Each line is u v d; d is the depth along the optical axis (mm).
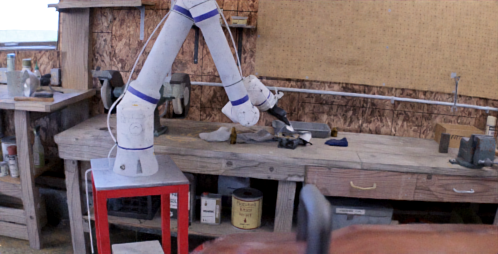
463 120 2495
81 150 2167
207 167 2106
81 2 2326
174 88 2195
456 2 2305
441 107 2495
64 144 2171
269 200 2693
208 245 341
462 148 2047
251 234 362
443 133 2198
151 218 2331
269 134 2315
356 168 2017
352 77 2523
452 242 270
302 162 2040
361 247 280
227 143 2210
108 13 2594
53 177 2829
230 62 1835
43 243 2486
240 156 2068
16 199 2744
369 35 2426
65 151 2180
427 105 2504
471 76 2399
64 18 2571
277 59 2525
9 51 2733
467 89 2425
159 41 1866
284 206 2150
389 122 2559
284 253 288
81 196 2296
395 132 2569
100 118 2617
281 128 2401
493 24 2300
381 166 2000
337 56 2479
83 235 2338
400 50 2423
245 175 2094
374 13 2391
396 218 2264
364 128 2587
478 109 2464
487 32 2319
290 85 2578
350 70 2489
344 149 2210
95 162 1867
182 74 2230
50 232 2641
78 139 2147
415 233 309
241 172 2092
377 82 2486
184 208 1755
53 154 2875
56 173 2896
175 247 2633
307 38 2475
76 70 2645
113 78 2266
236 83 1861
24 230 2478
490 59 2356
